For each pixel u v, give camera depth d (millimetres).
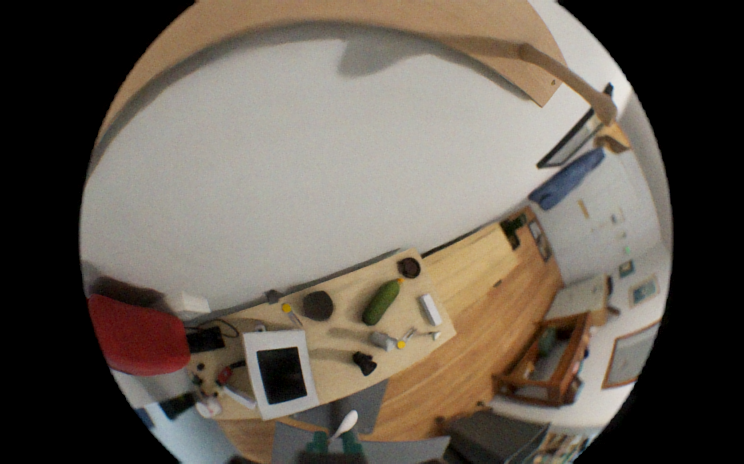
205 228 122
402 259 551
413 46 66
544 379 866
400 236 468
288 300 433
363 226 299
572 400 344
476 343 1348
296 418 811
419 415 1000
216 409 207
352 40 55
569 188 739
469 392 1137
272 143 97
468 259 1122
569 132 246
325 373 378
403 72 84
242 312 385
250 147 89
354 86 85
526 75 75
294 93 73
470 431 677
